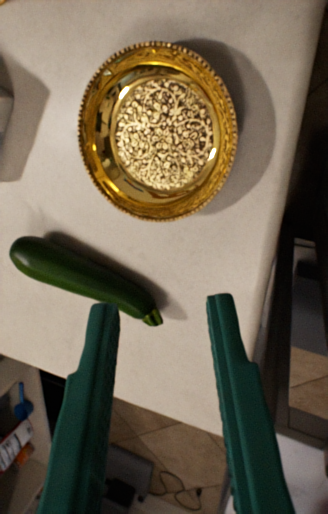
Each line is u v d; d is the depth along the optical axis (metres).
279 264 0.813
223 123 0.275
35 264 0.368
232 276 0.337
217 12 0.253
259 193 0.294
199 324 0.377
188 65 0.263
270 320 0.602
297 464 0.403
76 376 0.118
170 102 0.291
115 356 0.139
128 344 0.434
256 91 0.264
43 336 0.497
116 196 0.327
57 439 0.102
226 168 0.271
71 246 0.405
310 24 0.235
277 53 0.248
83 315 0.445
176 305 0.379
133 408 1.827
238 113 0.275
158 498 2.088
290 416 0.422
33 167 0.380
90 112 0.304
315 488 0.407
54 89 0.331
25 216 0.415
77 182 0.365
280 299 0.682
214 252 0.334
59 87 0.328
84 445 0.101
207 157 0.298
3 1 0.310
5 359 1.254
